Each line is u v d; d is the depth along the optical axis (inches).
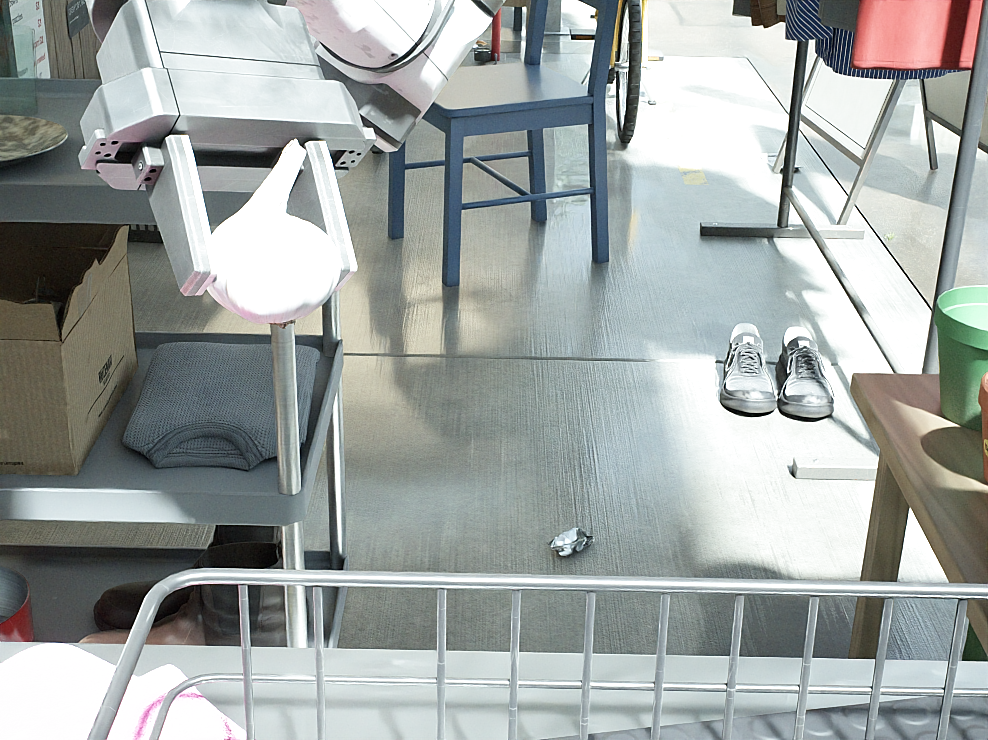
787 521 99.37
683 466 106.47
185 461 64.39
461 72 146.20
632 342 127.77
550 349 125.95
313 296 21.97
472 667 27.90
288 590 62.57
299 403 67.13
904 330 131.65
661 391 118.44
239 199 54.77
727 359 121.37
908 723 26.35
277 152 24.12
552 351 125.56
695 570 93.33
